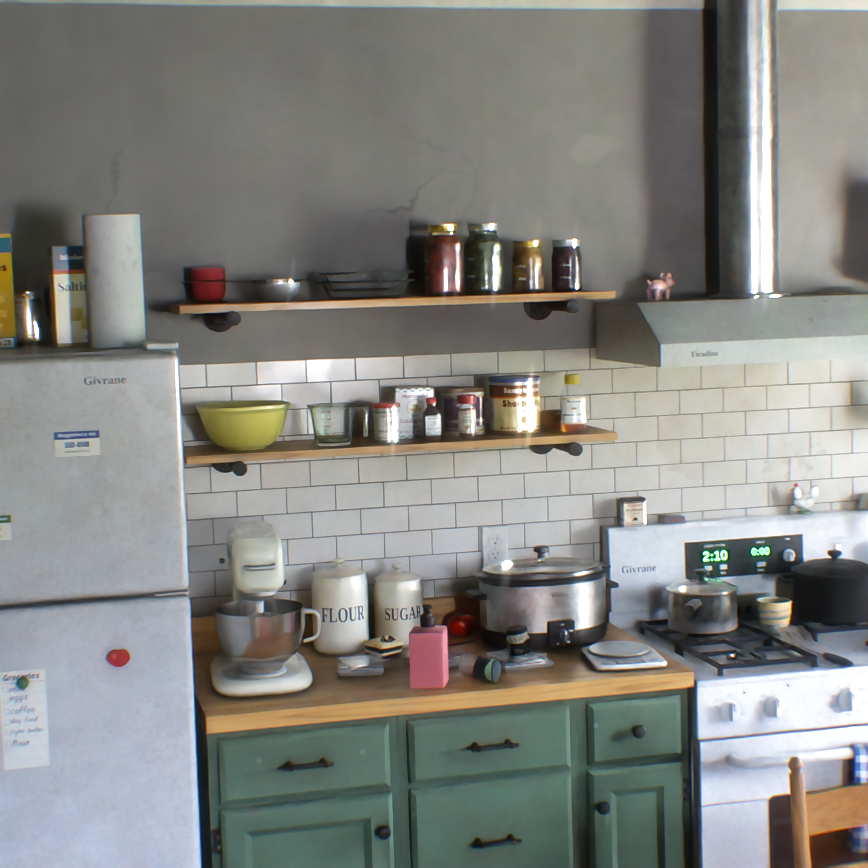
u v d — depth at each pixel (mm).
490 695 3705
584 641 4075
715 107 4385
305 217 4147
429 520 4295
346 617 4059
